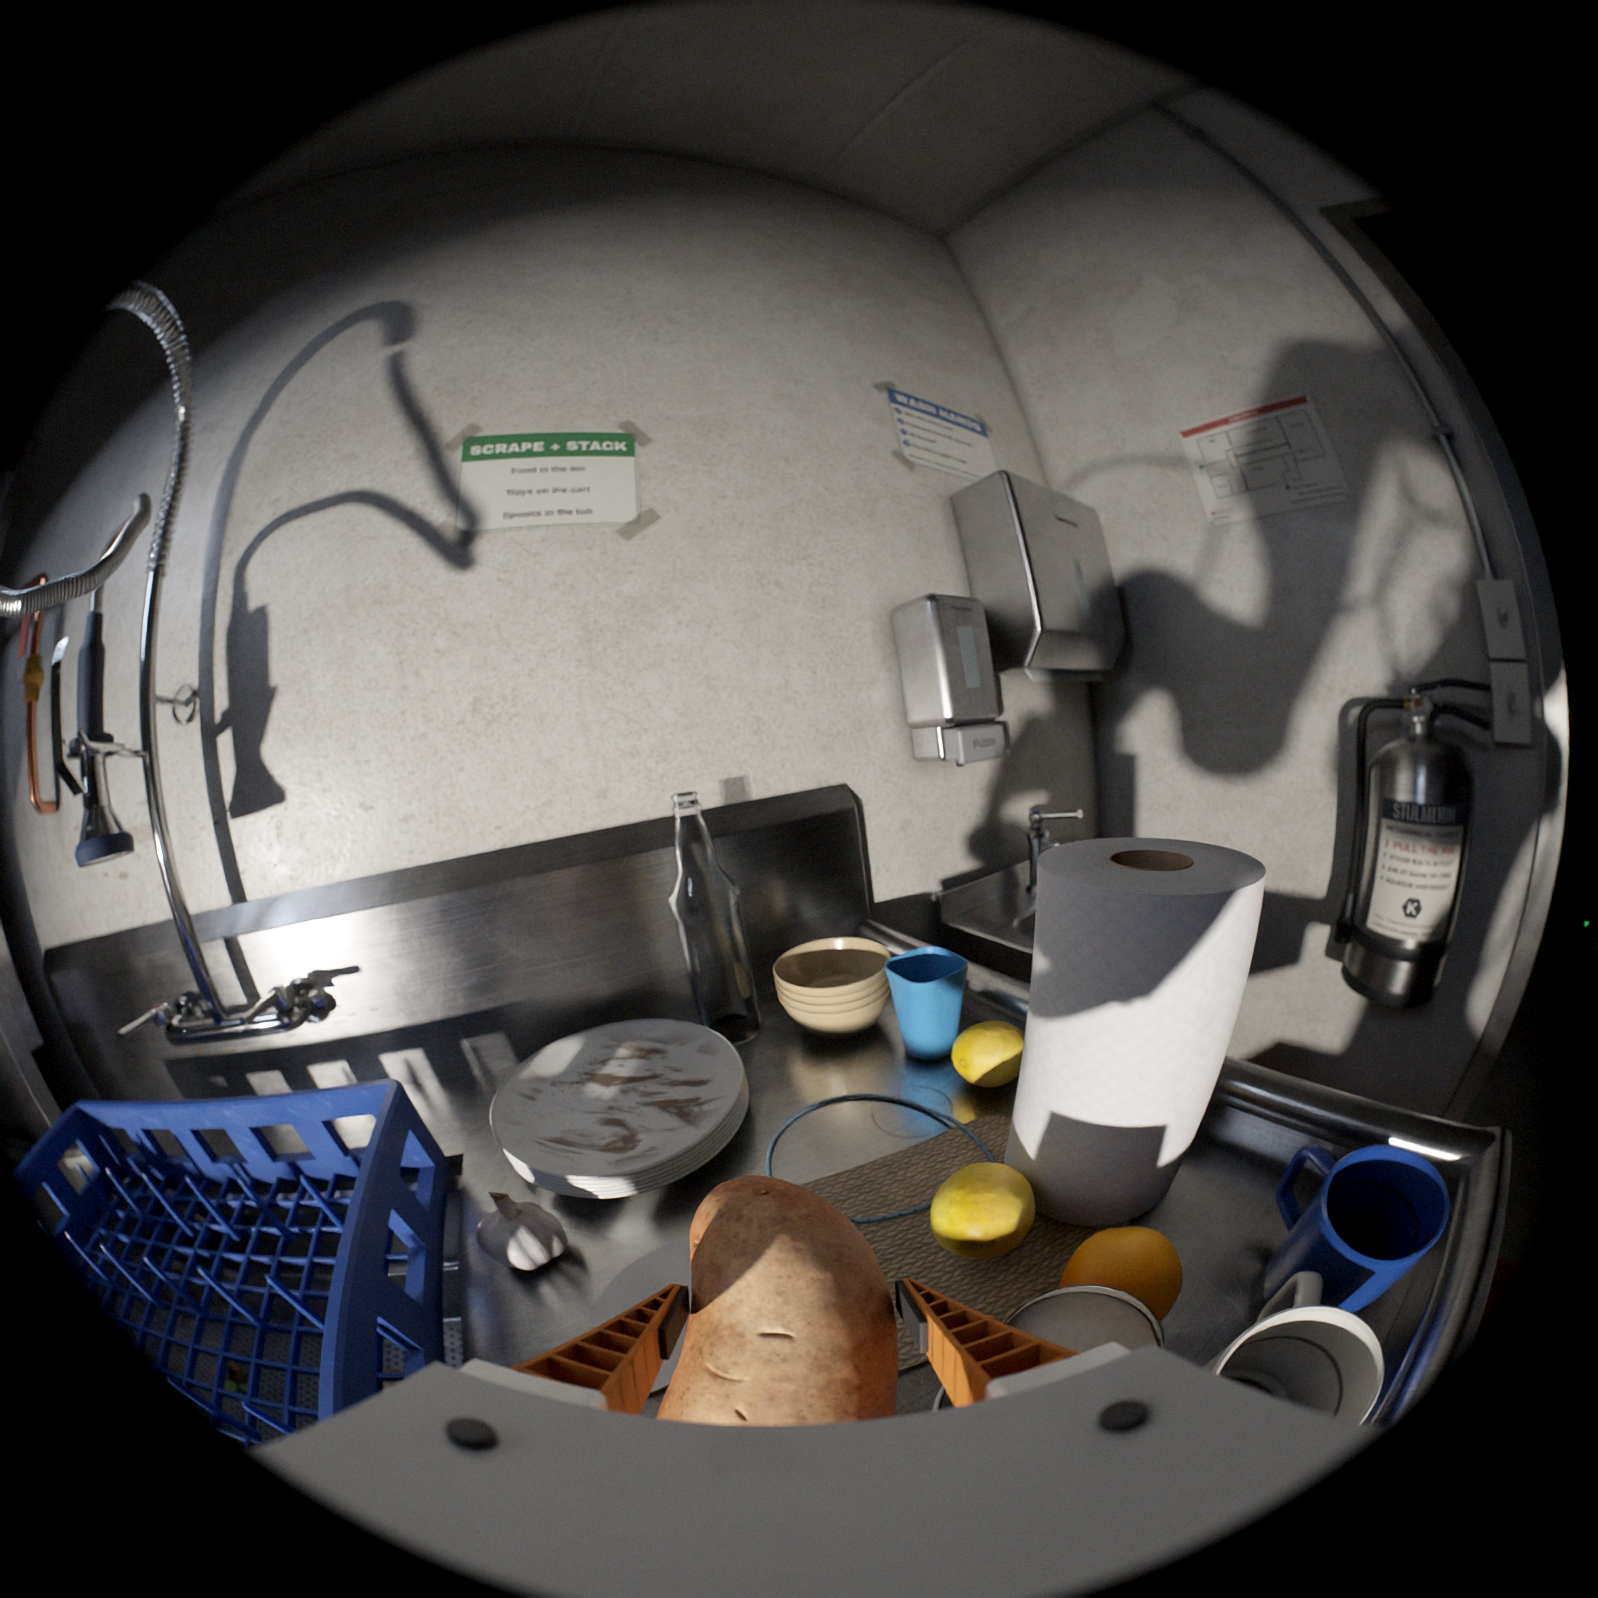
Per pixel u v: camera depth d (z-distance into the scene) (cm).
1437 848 29.2
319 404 27.7
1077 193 35.3
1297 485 42.5
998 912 74.0
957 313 72.1
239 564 28.0
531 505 44.3
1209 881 17.8
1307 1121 17.2
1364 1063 44.9
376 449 33.8
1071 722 89.4
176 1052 23.6
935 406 69.6
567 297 39.3
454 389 36.4
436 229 24.0
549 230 33.5
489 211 26.7
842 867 63.6
